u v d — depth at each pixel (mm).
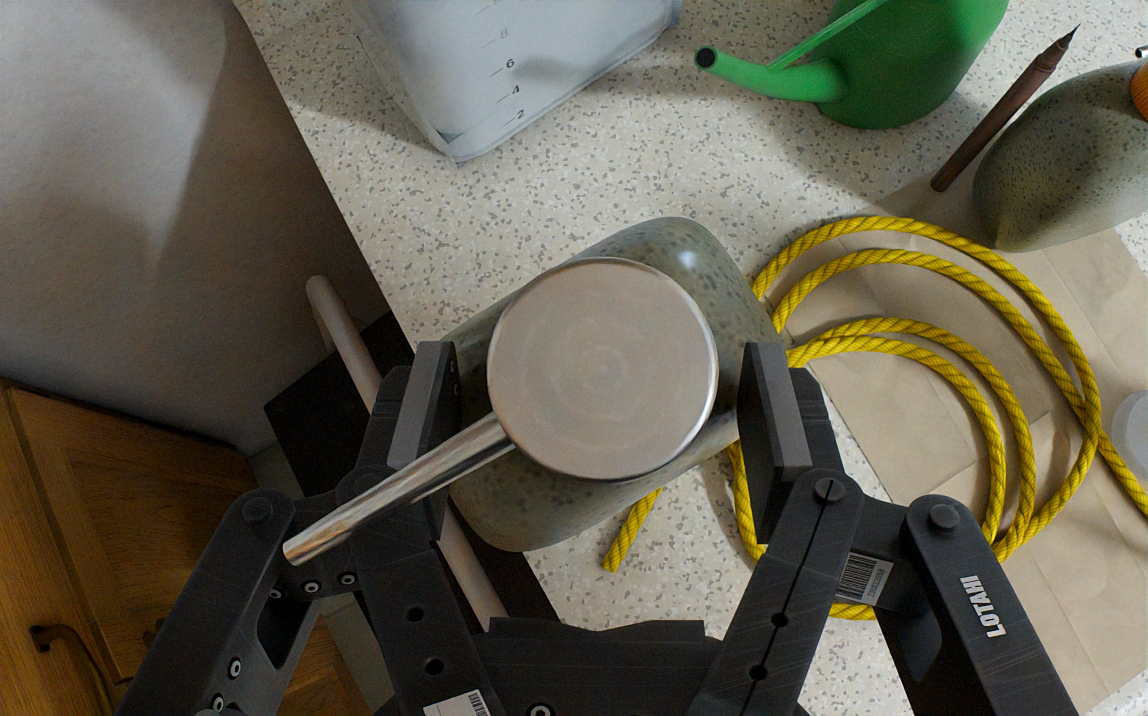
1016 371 408
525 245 443
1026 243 382
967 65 398
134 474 868
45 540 628
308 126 469
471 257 443
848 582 132
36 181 527
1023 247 389
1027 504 381
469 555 604
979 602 111
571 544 407
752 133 448
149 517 836
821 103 440
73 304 688
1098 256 417
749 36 462
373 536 127
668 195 443
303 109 472
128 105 515
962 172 434
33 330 686
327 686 1058
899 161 439
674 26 467
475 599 594
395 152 461
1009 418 403
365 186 457
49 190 543
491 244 444
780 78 364
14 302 634
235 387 1063
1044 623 378
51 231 584
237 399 1104
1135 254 417
